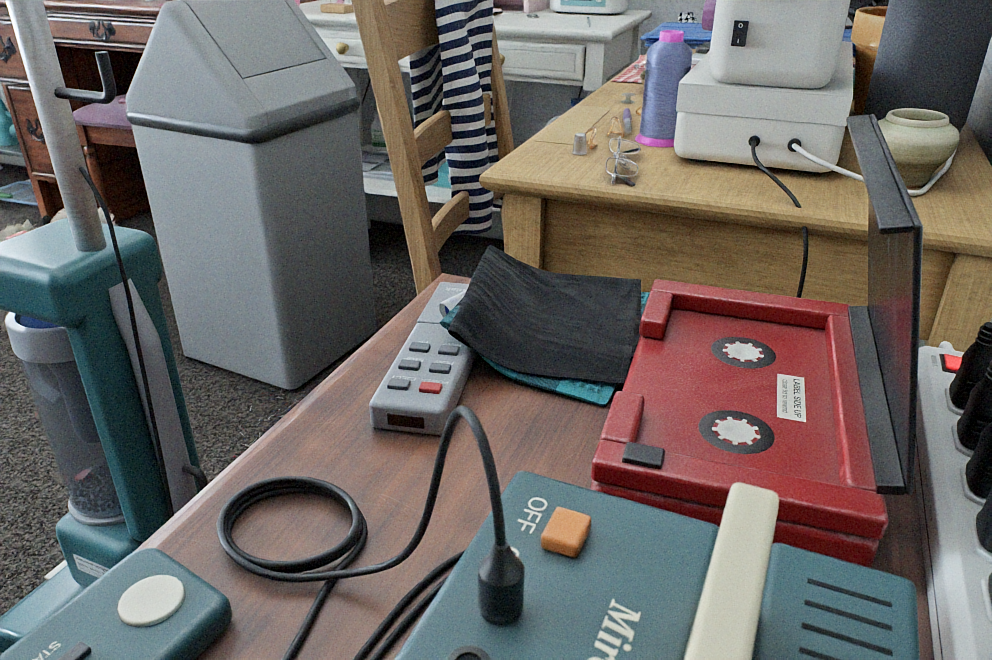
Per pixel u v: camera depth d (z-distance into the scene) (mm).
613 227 838
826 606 287
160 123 1606
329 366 1926
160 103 1590
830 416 449
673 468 386
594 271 871
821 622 281
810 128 781
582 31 1767
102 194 2586
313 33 1722
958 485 394
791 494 369
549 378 527
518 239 870
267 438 481
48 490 1518
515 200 850
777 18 747
